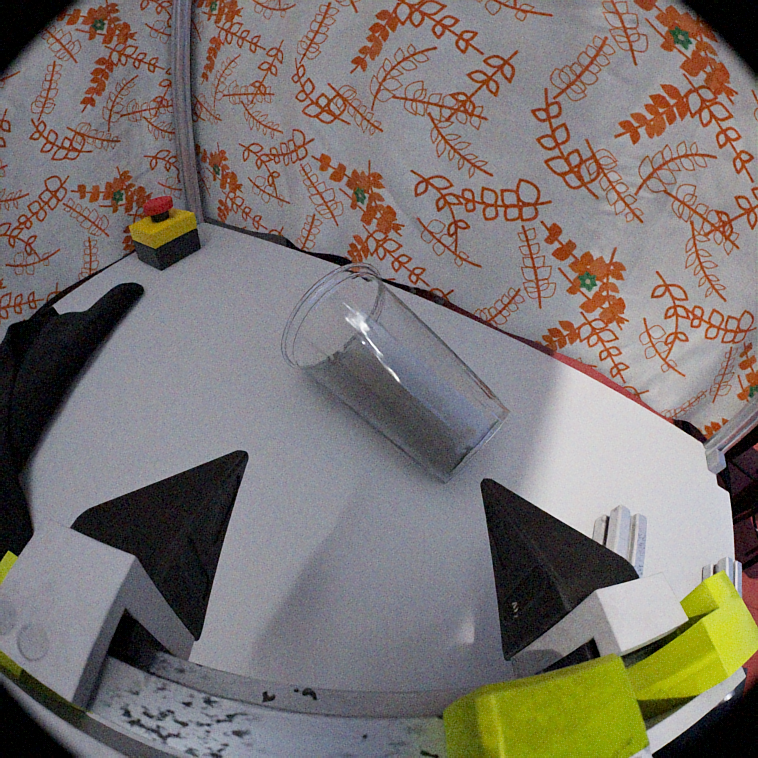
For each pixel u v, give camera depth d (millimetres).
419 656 137
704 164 137
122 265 349
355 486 204
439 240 317
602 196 206
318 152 301
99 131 231
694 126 123
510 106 194
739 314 177
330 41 207
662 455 244
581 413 268
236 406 232
